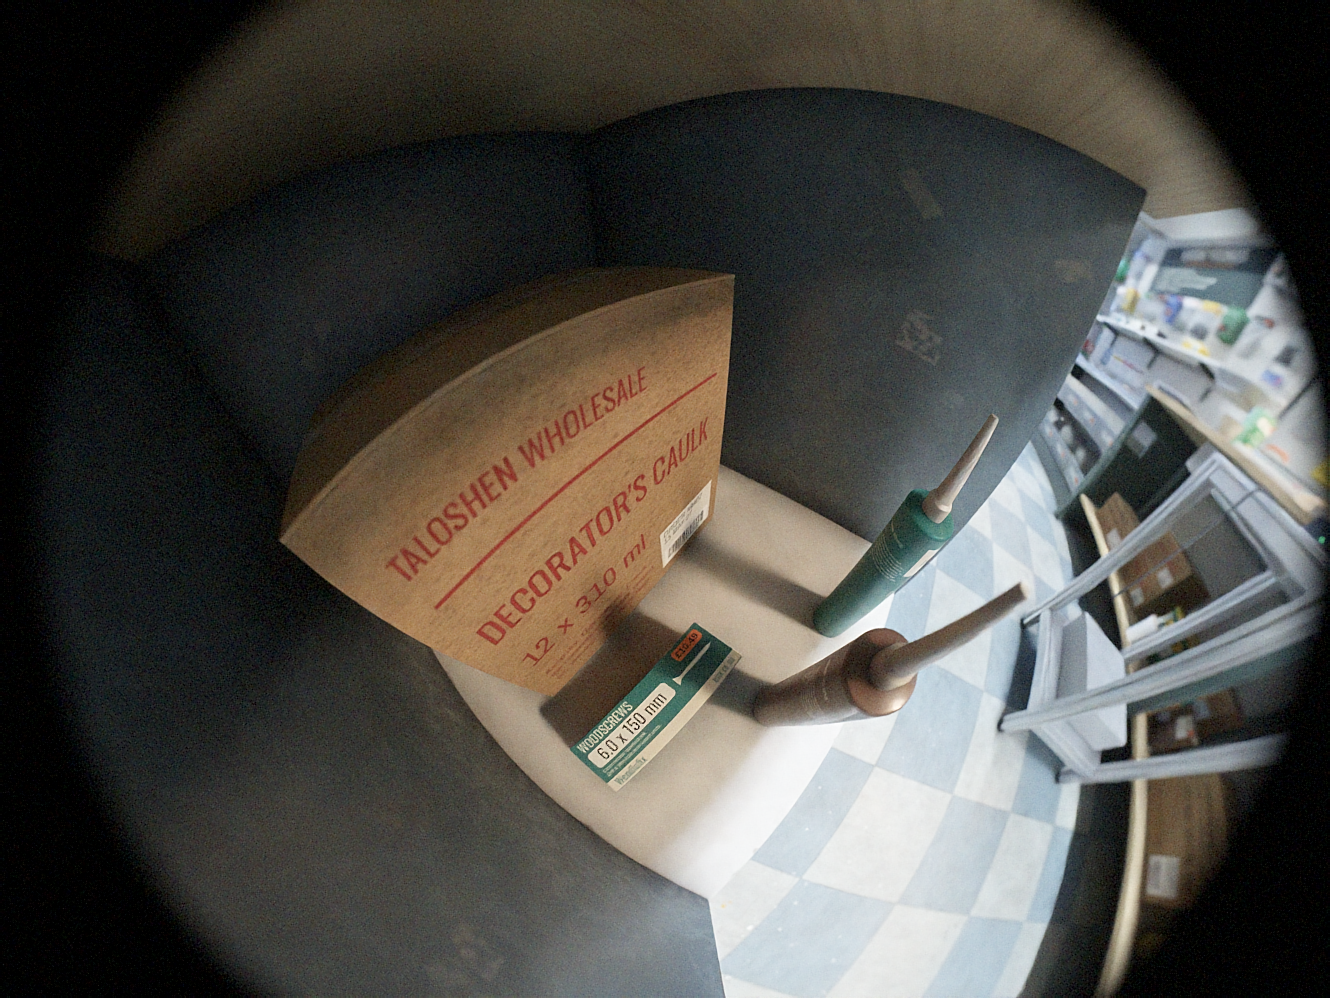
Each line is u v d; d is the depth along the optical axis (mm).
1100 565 240
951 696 456
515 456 137
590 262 363
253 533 76
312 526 57
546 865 101
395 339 209
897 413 275
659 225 280
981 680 454
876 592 231
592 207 295
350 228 90
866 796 357
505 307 169
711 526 440
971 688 450
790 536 425
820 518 443
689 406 251
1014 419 169
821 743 246
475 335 130
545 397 135
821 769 424
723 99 112
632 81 86
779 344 319
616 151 207
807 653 319
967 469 135
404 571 102
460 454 110
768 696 239
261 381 85
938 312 174
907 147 77
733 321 333
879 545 218
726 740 261
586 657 314
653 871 156
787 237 219
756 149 152
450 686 272
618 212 287
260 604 61
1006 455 195
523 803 167
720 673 257
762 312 302
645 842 182
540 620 213
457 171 133
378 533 86
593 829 189
